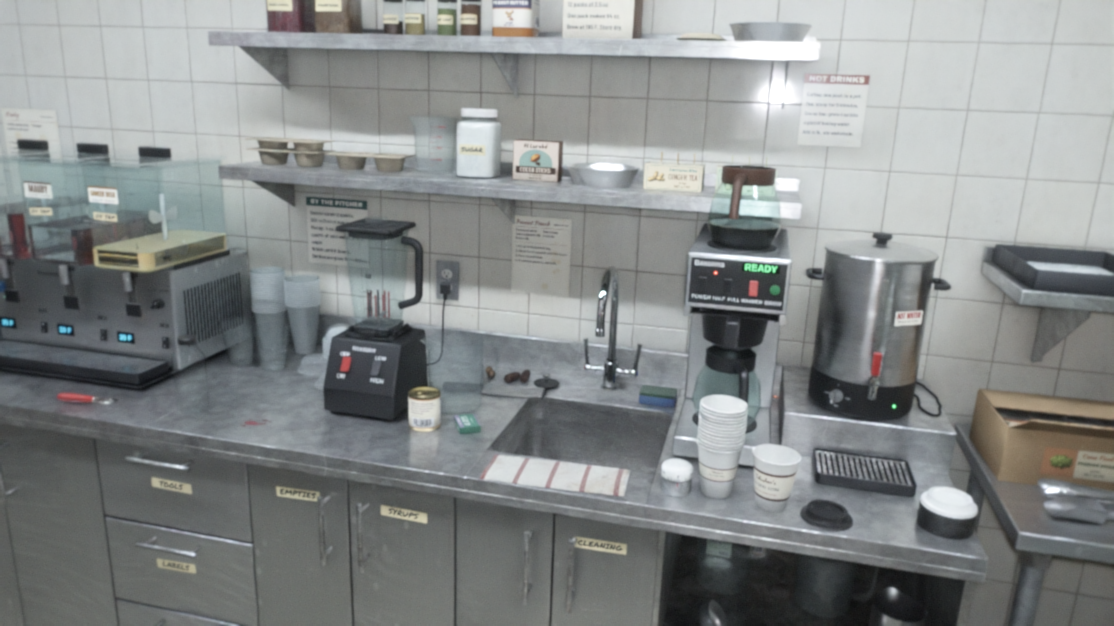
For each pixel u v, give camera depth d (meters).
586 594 1.691
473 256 2.295
